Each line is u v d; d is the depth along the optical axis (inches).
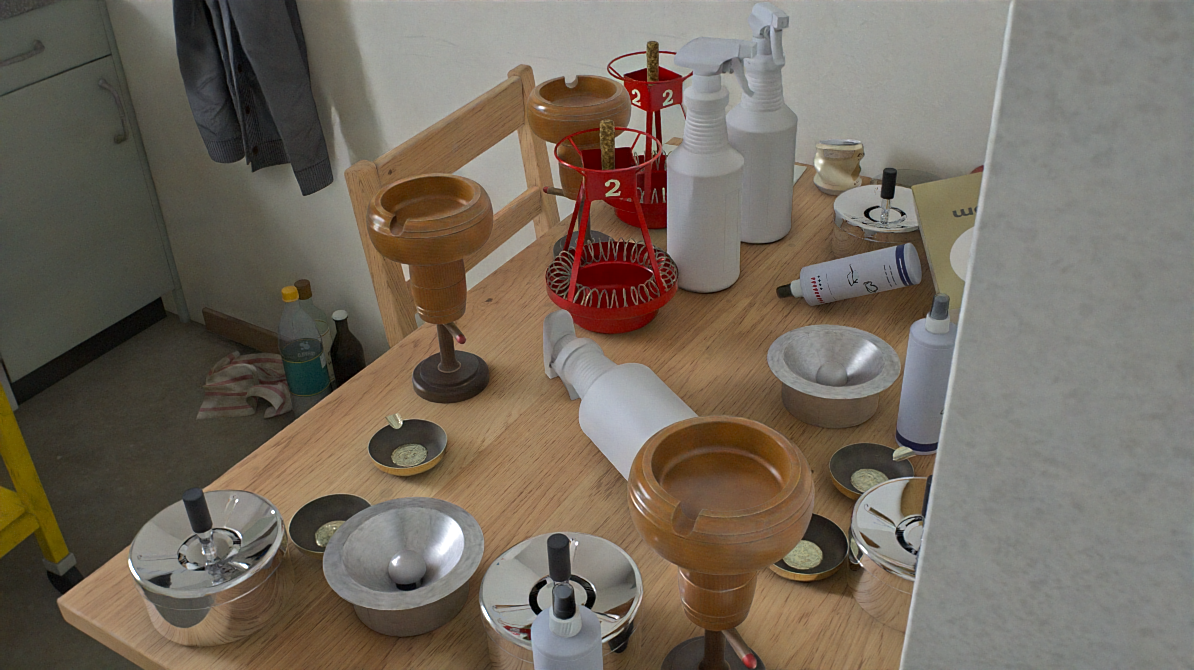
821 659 33.83
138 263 101.07
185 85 83.61
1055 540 12.13
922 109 58.90
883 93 59.63
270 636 35.37
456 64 74.57
